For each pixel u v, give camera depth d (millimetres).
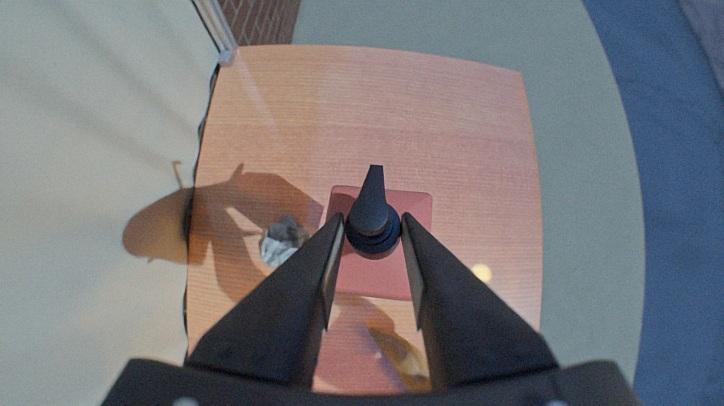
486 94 589
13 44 109
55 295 171
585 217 1350
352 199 210
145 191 361
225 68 560
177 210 466
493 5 1601
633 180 1439
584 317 1240
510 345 64
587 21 1718
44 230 167
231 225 500
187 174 491
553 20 1649
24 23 112
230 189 512
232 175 517
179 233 471
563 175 1385
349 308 488
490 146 565
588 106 1507
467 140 563
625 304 1269
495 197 545
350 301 491
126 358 271
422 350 481
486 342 67
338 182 529
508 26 1569
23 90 128
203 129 600
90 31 196
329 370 463
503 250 526
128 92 287
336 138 544
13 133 127
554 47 1581
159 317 381
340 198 212
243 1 683
